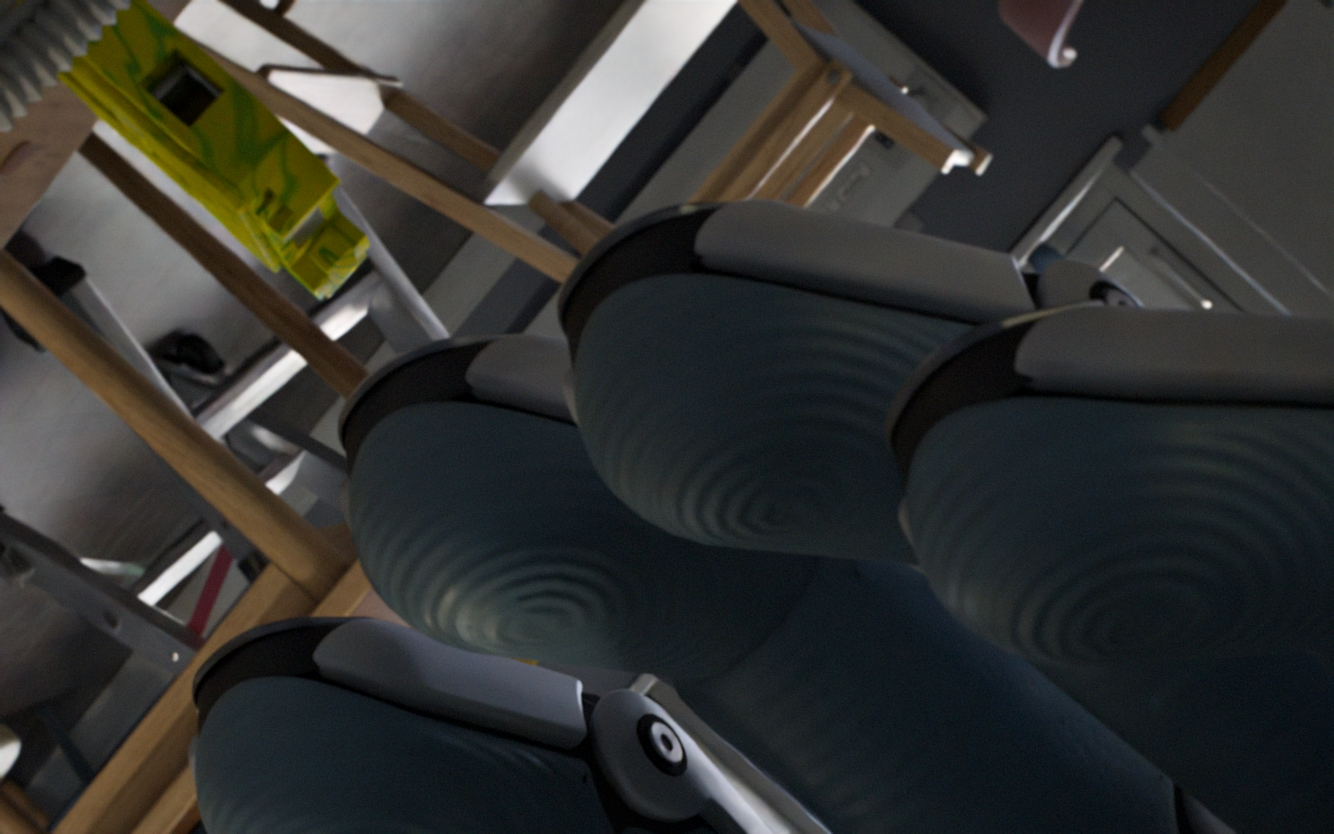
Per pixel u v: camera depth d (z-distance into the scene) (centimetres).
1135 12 483.2
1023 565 8.9
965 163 263.2
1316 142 479.2
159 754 245.2
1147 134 477.7
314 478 397.6
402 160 248.7
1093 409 8.8
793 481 10.2
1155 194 487.6
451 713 12.8
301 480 400.3
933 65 492.9
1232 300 503.4
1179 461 8.8
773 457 10.1
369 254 353.2
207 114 47.4
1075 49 486.6
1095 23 485.1
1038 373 8.9
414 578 11.6
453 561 11.5
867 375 10.2
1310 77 477.7
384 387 11.8
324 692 12.3
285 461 397.5
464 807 12.6
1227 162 483.4
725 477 10.2
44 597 455.1
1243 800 11.9
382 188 438.8
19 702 495.2
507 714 13.0
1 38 44.6
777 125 241.0
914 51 493.3
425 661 12.7
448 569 11.5
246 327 434.4
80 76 48.8
